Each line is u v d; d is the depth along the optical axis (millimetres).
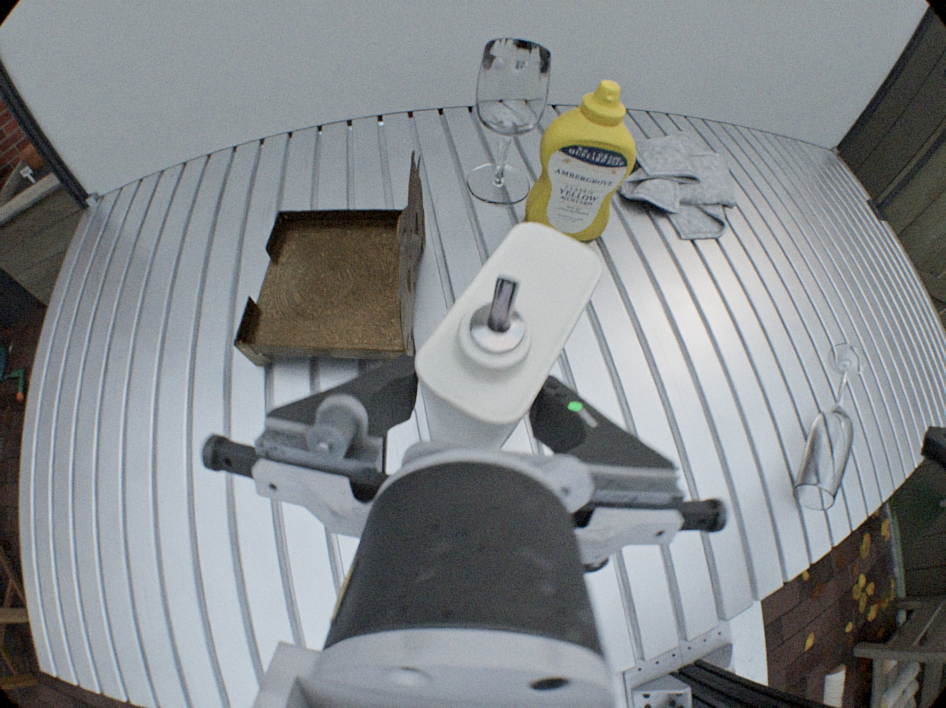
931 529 727
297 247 375
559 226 414
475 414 170
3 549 640
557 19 420
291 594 284
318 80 444
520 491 81
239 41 347
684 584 293
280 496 106
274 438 112
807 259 477
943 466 182
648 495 112
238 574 280
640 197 456
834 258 491
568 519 86
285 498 106
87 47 235
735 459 344
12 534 711
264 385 348
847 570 885
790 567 295
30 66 192
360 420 114
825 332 427
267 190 453
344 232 385
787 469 348
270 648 251
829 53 416
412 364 182
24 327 1069
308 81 440
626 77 523
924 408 385
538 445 351
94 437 305
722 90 544
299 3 330
